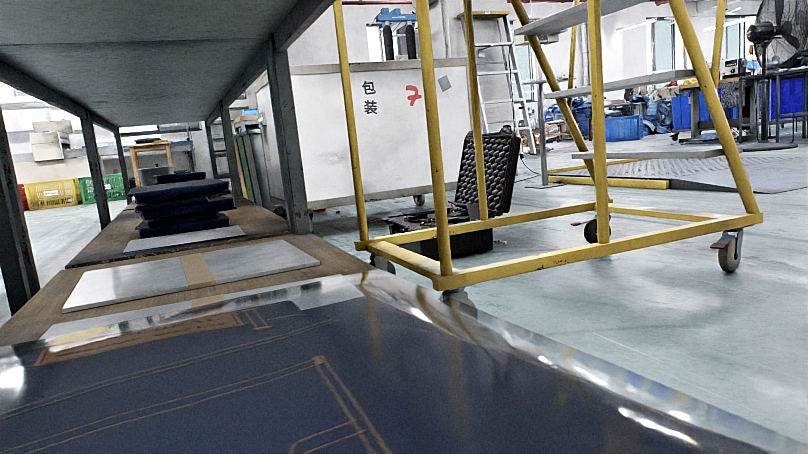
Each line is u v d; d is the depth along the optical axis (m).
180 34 1.413
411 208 3.692
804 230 1.985
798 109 8.268
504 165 2.167
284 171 1.651
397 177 2.944
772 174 3.276
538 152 8.785
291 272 1.116
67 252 3.279
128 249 1.599
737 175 1.520
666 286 1.511
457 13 4.889
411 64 2.899
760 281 1.474
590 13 1.286
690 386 0.956
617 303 1.414
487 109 5.107
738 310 1.284
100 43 1.426
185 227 1.875
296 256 1.228
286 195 1.662
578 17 1.645
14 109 10.112
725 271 1.583
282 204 3.032
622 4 1.520
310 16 1.138
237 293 0.955
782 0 5.219
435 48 5.168
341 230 3.059
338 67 2.758
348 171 2.841
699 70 1.424
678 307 1.342
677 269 1.661
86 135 2.926
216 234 1.723
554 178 4.344
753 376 0.969
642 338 1.179
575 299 1.479
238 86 2.366
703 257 1.764
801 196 2.666
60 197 7.522
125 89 2.333
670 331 1.201
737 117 7.126
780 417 0.837
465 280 1.229
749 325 1.191
